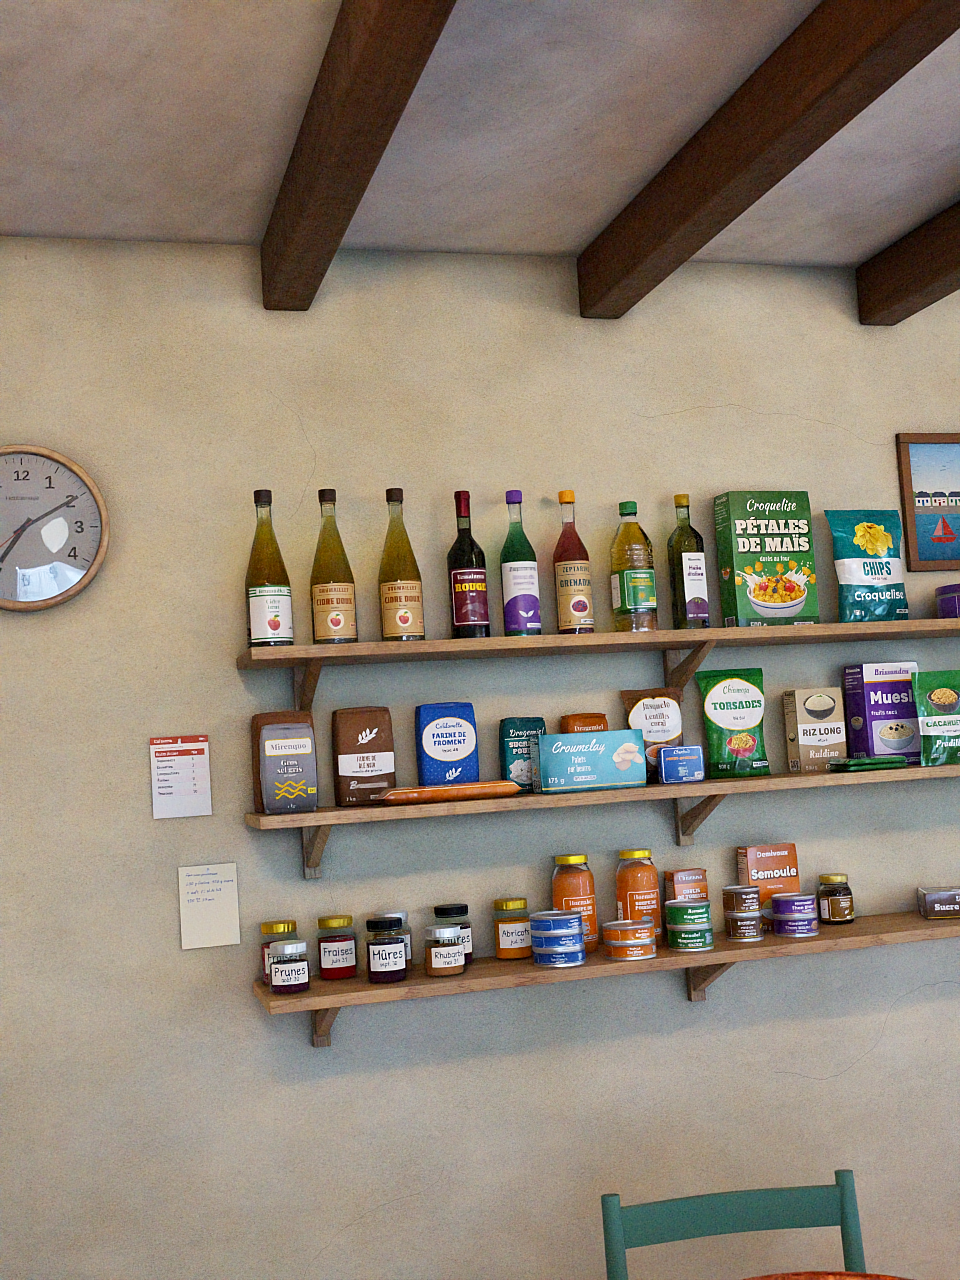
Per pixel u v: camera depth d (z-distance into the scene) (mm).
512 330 2822
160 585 2588
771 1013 2844
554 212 2622
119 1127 2485
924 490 3043
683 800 2809
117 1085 2490
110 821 2526
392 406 2739
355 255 2746
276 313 2693
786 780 2633
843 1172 1914
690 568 2788
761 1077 2826
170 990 2529
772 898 2724
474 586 2647
